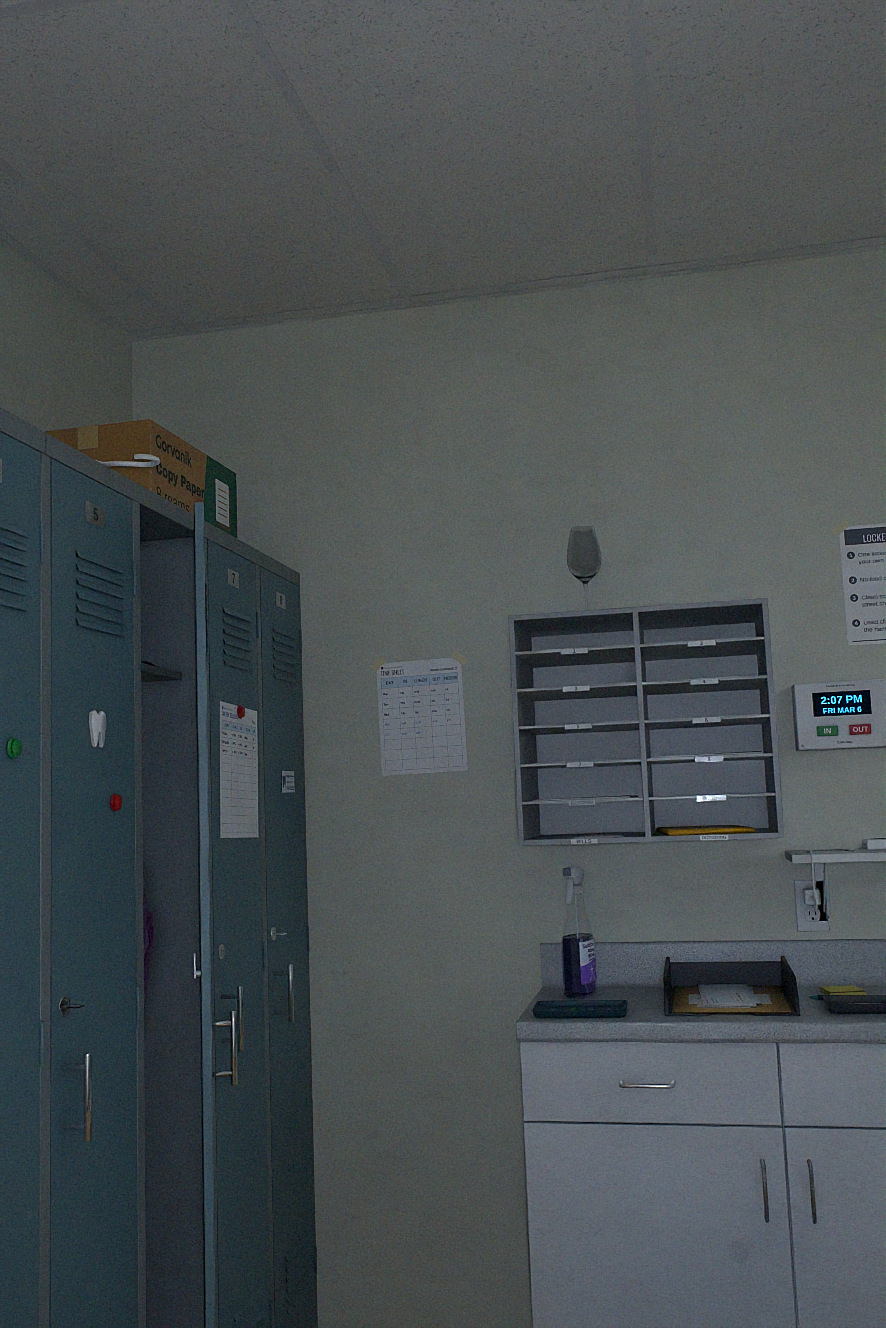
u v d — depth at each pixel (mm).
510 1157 2772
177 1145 2291
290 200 2487
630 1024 2313
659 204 2563
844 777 2709
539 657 2659
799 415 2814
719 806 2751
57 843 1789
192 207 2501
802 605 2767
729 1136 2278
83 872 1860
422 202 2516
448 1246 2780
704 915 2740
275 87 2096
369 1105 2852
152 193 2439
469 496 2959
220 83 2078
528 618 2590
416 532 2977
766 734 2606
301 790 2925
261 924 2602
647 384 2896
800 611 2766
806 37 2014
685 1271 2269
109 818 1953
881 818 2683
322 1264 2836
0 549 1686
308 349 3088
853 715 2652
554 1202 2331
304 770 2957
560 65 2062
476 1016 2822
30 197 2437
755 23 1971
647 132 2278
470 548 2944
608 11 1925
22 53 1978
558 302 2964
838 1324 2206
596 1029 2325
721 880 2740
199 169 2354
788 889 2708
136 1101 1987
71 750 1846
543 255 2785
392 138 2269
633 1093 2322
